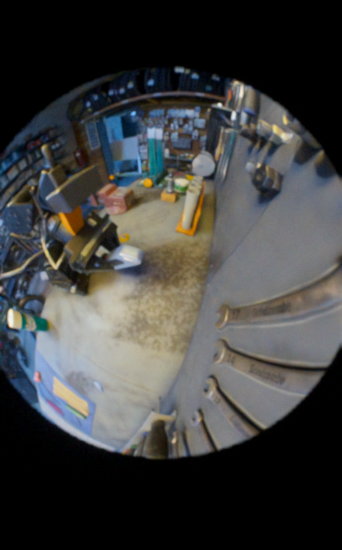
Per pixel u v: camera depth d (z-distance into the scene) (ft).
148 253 1.266
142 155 4.504
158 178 1.969
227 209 0.865
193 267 1.186
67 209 0.185
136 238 1.368
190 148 3.785
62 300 0.970
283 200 0.184
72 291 0.830
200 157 1.769
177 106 1.543
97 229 0.504
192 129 2.584
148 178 1.992
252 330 0.236
